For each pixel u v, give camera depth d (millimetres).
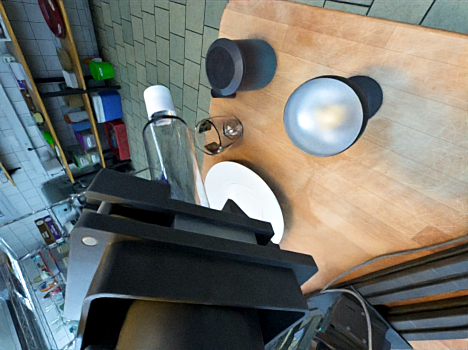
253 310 84
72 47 2186
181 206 95
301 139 295
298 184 477
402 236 373
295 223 527
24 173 2911
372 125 339
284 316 99
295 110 289
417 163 319
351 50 320
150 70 2163
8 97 2403
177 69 1883
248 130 513
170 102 176
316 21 335
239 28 426
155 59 2037
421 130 302
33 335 1378
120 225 75
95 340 97
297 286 92
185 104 1998
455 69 260
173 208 92
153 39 1942
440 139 293
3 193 2863
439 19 800
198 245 83
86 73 2807
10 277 1442
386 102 316
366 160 364
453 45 254
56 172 2852
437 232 337
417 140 309
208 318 70
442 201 318
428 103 287
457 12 766
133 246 75
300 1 1068
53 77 2587
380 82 312
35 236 3514
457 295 353
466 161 285
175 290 69
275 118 451
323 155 267
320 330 455
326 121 283
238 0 405
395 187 351
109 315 105
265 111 461
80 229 69
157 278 70
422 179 323
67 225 3505
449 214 318
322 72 357
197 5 1484
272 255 95
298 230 530
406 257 383
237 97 496
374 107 325
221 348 64
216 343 65
